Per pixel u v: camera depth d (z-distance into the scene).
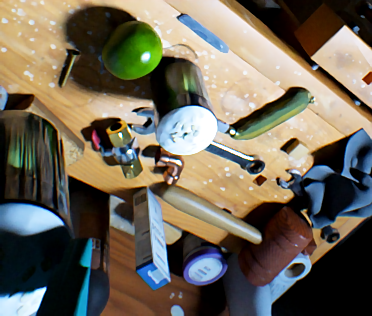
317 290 1.320
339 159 0.826
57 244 0.249
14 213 0.240
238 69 0.697
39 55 0.613
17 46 0.601
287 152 0.775
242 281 0.867
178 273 0.864
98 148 0.674
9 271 0.231
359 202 0.790
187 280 0.835
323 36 0.730
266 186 0.810
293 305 1.174
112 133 0.656
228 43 0.675
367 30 1.194
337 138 0.804
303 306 1.201
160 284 0.647
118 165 0.716
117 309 0.737
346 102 0.778
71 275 0.223
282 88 0.736
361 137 0.813
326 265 1.472
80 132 0.675
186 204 0.743
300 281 1.287
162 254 0.670
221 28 0.662
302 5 1.392
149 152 0.720
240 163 0.762
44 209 0.250
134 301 0.767
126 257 0.804
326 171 0.820
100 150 0.696
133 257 0.814
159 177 0.744
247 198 0.811
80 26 0.610
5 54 0.601
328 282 1.402
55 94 0.641
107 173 0.717
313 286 1.320
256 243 0.801
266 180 0.804
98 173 0.713
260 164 0.781
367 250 1.825
